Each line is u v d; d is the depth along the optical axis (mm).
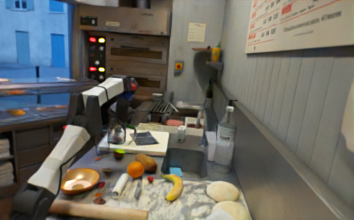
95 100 719
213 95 2485
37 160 2254
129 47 2733
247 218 763
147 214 725
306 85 607
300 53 659
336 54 493
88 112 715
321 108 528
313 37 571
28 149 2176
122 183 899
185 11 2611
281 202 585
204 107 2557
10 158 2191
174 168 1354
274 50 841
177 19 2637
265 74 956
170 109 2339
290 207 535
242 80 1376
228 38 2131
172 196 855
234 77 1647
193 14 2611
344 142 441
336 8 487
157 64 2863
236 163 1125
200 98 2822
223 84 2171
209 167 1154
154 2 3643
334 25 489
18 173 2146
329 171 478
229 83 1835
